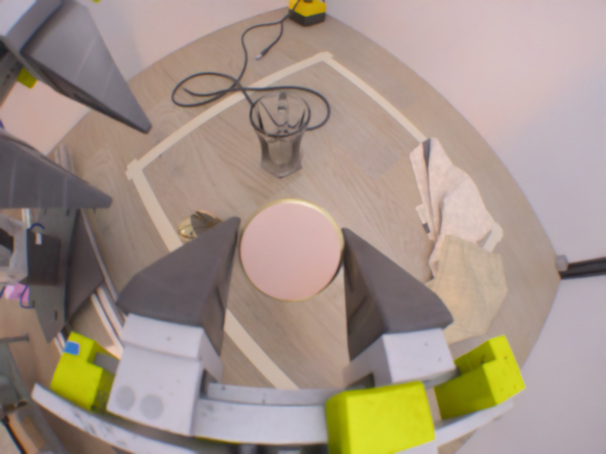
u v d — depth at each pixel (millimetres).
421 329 57
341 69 374
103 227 269
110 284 244
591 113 134
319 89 355
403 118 353
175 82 345
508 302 285
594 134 145
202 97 336
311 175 311
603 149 139
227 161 308
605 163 144
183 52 370
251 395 52
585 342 156
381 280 72
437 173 307
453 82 341
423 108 366
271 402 52
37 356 744
